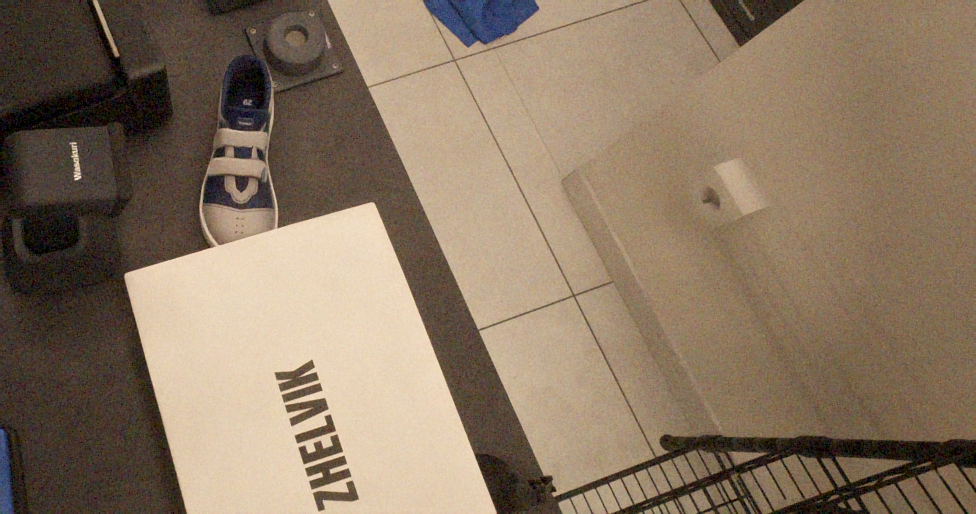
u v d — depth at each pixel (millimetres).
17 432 693
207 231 729
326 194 769
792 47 958
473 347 714
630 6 1721
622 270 1455
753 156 1072
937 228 860
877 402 1009
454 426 567
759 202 1071
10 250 732
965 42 776
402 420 569
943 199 844
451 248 1528
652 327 1418
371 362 585
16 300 736
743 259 1152
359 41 1697
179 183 776
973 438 905
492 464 668
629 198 1378
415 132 1618
